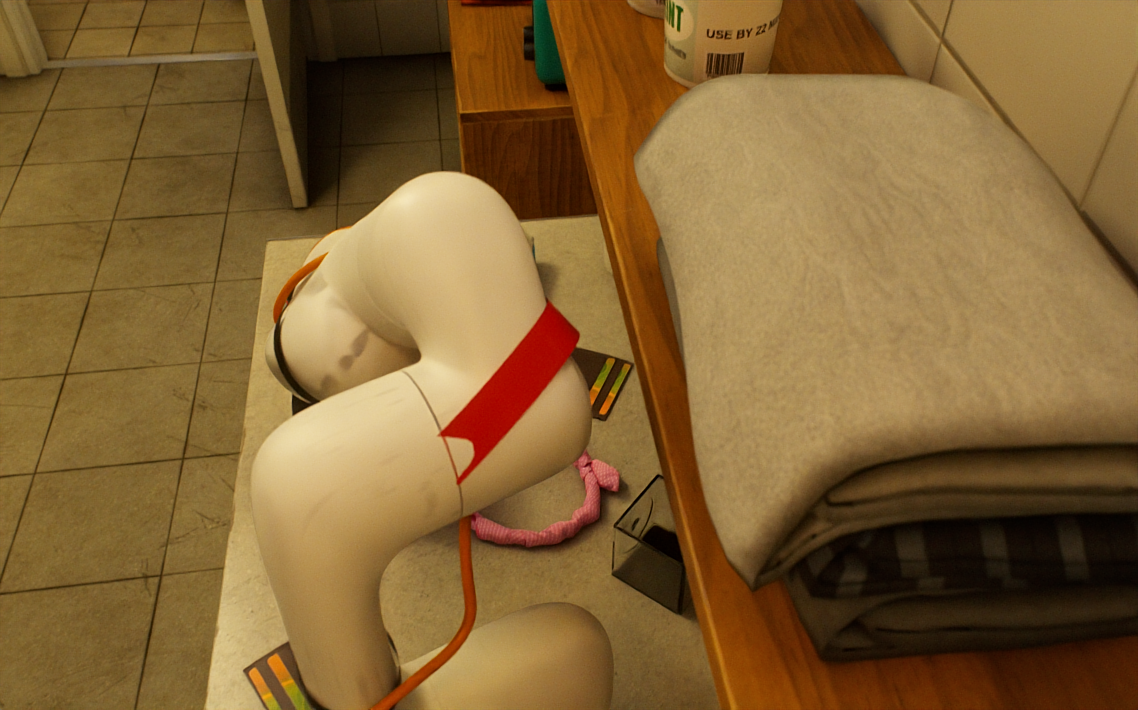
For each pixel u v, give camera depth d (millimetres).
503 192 1651
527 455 507
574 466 1107
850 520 376
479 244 501
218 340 2587
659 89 763
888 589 407
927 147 496
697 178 507
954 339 392
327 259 625
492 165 1615
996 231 446
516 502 1077
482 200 511
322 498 470
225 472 2285
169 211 2967
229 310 2666
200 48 3639
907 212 454
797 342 402
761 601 453
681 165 522
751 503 403
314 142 3223
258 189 3045
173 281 2748
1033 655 436
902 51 790
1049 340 391
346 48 3566
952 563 399
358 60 3586
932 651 432
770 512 393
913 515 377
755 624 445
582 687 626
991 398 370
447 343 502
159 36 3697
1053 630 431
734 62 741
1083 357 384
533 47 1549
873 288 409
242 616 984
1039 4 608
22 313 2659
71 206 2983
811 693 423
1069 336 392
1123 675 430
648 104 749
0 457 2320
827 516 379
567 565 1022
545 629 630
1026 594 436
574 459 534
